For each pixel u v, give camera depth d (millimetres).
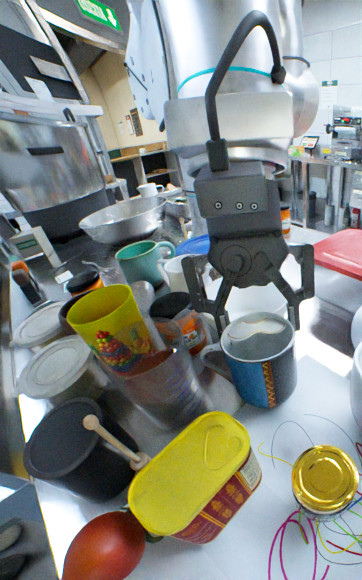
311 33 1877
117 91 4425
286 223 695
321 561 198
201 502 161
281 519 223
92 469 186
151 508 154
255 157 182
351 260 408
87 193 727
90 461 183
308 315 443
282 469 257
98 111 1323
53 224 700
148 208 775
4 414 272
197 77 146
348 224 2428
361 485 248
